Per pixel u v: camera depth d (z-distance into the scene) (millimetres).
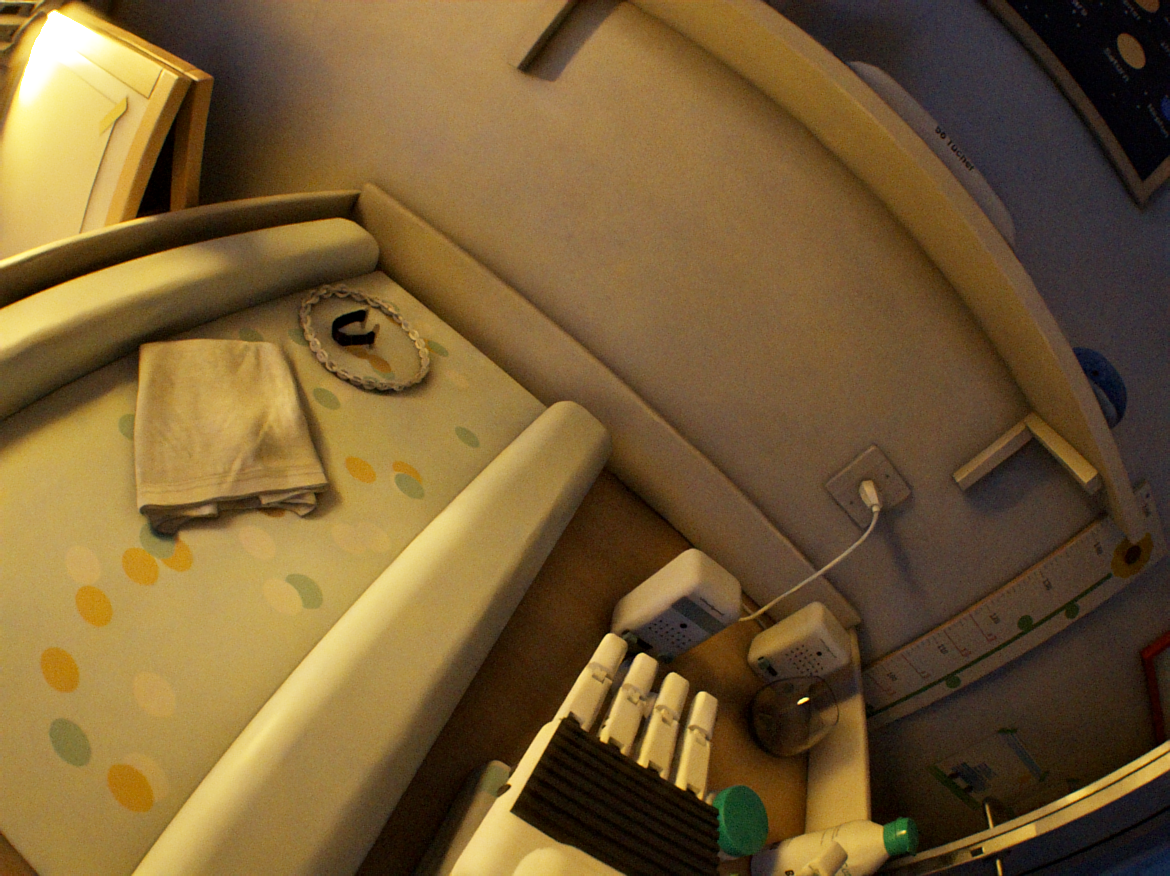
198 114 280
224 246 363
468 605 332
